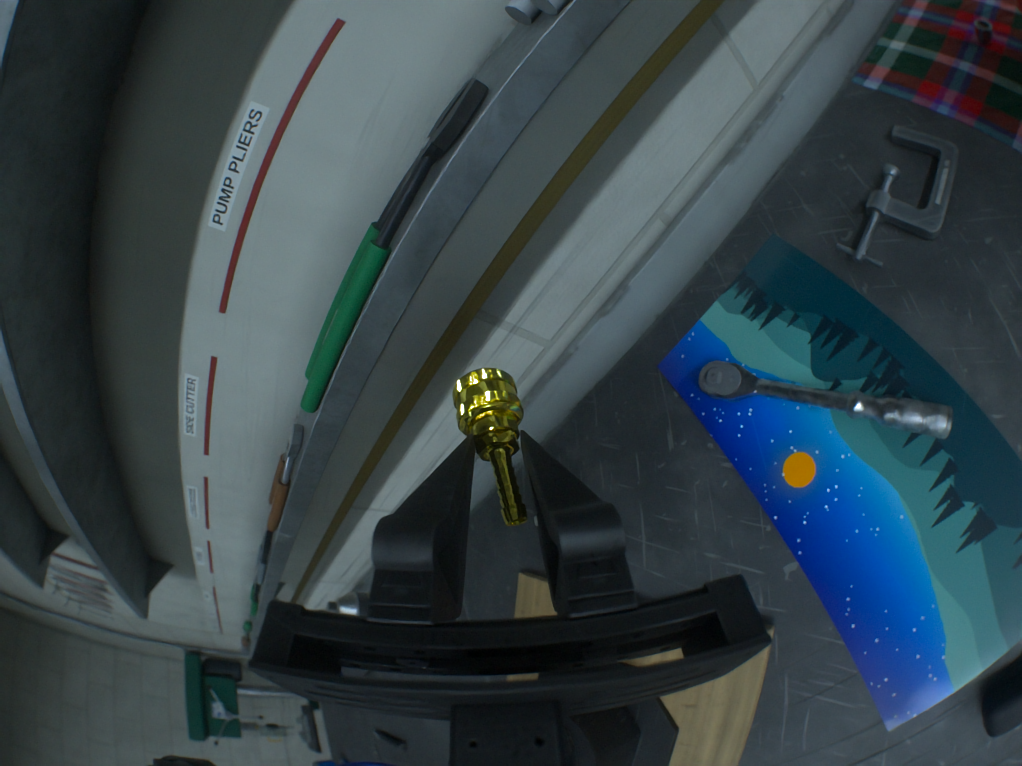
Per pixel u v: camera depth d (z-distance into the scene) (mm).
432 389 429
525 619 87
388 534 100
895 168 204
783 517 265
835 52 225
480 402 168
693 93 268
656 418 412
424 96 206
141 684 979
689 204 350
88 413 216
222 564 528
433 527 102
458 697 62
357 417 388
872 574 181
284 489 306
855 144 254
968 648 81
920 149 184
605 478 444
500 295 372
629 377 458
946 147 153
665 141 300
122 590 296
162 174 165
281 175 208
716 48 235
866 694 136
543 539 136
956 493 141
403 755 575
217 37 123
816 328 282
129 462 307
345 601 600
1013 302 114
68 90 63
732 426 333
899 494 185
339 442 405
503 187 272
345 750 831
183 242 204
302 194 224
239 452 363
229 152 180
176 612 666
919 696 95
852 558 201
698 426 367
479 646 78
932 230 176
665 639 93
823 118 286
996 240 125
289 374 322
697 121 290
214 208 200
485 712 67
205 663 1146
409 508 119
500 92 126
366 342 189
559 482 129
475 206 277
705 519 329
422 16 165
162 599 590
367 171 231
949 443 157
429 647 78
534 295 385
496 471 159
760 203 355
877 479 205
